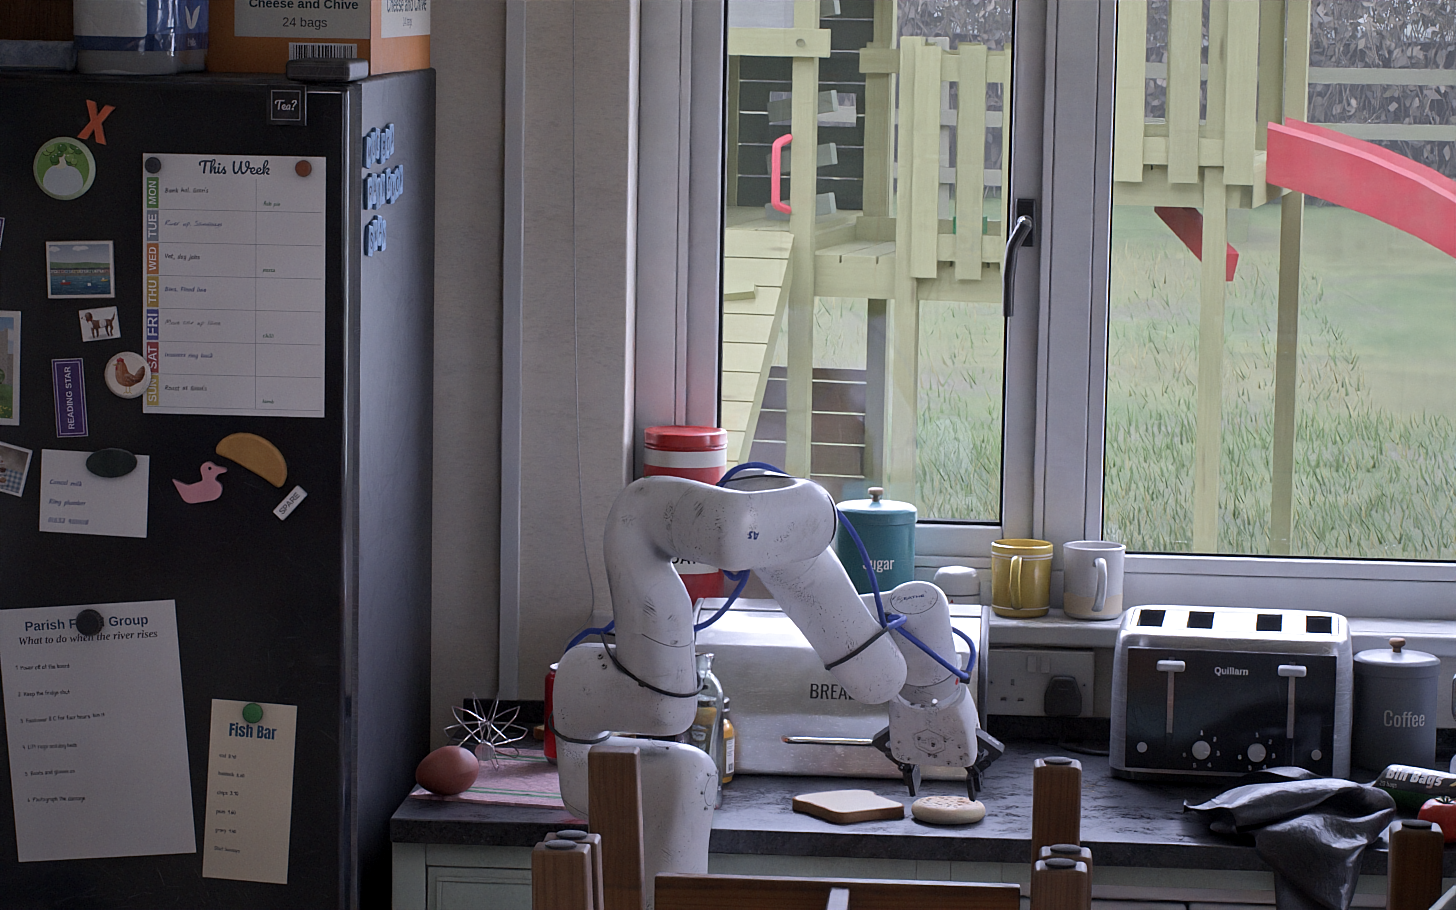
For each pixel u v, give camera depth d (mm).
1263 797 4751
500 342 5396
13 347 4700
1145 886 4789
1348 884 4700
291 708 4728
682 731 4429
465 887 4853
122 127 4663
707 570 5424
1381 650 5245
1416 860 3356
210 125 4655
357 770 4808
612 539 4389
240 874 4756
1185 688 5066
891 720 4766
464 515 5428
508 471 5400
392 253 4995
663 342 5495
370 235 4783
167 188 4666
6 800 4769
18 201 4683
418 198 5198
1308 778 4893
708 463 5406
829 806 4870
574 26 5308
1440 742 5347
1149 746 5082
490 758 5010
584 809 4471
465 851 4846
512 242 5363
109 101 4661
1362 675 5210
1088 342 5451
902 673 4610
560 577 5427
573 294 5381
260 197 4659
